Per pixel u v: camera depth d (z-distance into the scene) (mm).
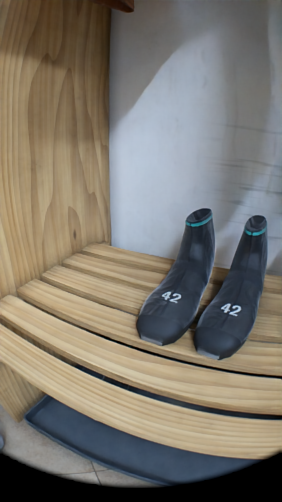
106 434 501
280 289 528
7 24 396
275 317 433
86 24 618
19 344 368
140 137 782
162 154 765
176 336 395
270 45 549
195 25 620
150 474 355
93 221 802
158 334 390
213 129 684
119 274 626
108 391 294
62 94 601
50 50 529
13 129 487
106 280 627
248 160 663
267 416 503
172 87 702
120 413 255
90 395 284
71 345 385
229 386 291
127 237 887
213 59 630
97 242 835
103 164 815
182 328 403
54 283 590
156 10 651
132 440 483
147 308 443
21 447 394
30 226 568
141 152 792
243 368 331
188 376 321
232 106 645
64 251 689
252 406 245
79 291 557
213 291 547
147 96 740
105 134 803
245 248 474
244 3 537
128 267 660
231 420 228
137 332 427
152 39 685
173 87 701
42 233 606
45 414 545
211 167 713
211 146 698
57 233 657
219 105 660
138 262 686
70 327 431
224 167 697
